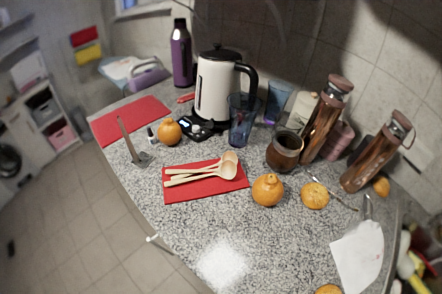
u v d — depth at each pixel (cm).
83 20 120.5
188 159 42.3
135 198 33.5
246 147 46.2
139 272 85.0
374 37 25.4
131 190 34.8
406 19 13.9
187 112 57.1
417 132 26.0
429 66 14.8
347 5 25.5
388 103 31.6
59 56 122.7
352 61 34.6
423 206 27.7
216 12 55.8
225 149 45.3
